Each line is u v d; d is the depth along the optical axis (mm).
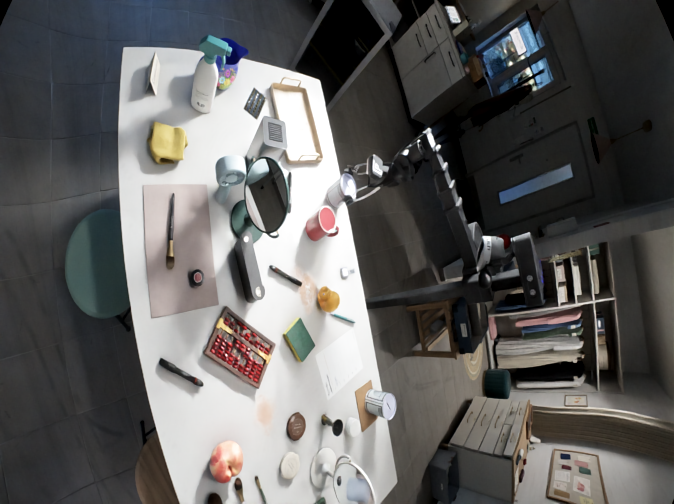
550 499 1622
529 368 3367
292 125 898
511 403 2556
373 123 2548
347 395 891
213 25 1503
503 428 2261
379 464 944
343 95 2300
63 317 817
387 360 2155
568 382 2704
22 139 747
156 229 571
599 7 1672
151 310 542
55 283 807
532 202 3341
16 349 673
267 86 854
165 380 541
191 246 625
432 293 905
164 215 588
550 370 3022
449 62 2418
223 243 685
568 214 2869
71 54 888
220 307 656
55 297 800
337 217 983
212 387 611
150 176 575
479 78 2444
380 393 899
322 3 2287
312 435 776
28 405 673
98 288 659
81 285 620
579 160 2610
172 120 625
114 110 1053
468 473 2261
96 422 849
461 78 2361
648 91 1359
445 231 3287
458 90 2576
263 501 640
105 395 904
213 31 1499
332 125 2132
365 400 930
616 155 2134
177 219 609
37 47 802
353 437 838
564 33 2366
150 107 585
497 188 3789
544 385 3002
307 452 755
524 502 1765
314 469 751
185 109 653
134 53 553
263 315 733
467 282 763
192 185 645
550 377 2926
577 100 2441
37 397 695
